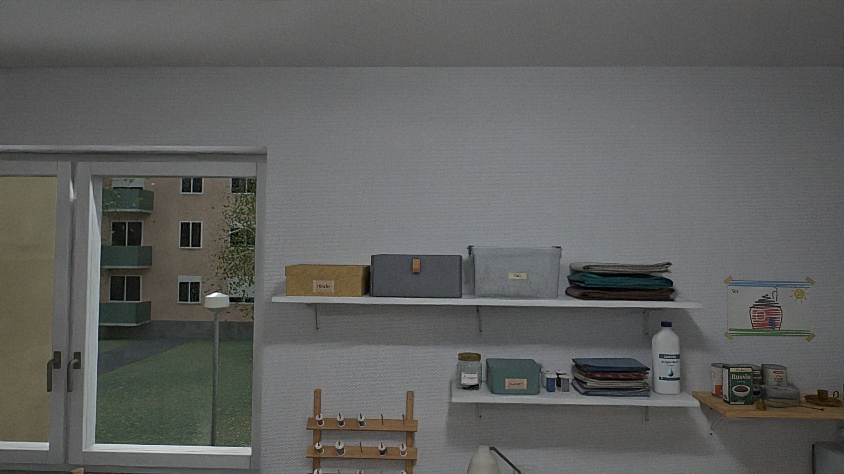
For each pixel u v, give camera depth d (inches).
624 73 77.60
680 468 75.62
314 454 75.73
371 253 78.05
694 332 76.13
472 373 71.40
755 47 69.76
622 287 76.67
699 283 76.32
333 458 77.32
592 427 76.21
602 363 72.71
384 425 75.80
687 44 68.98
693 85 77.21
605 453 76.04
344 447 76.47
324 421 76.42
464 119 78.19
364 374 77.54
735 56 73.09
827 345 75.45
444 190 77.97
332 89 78.99
